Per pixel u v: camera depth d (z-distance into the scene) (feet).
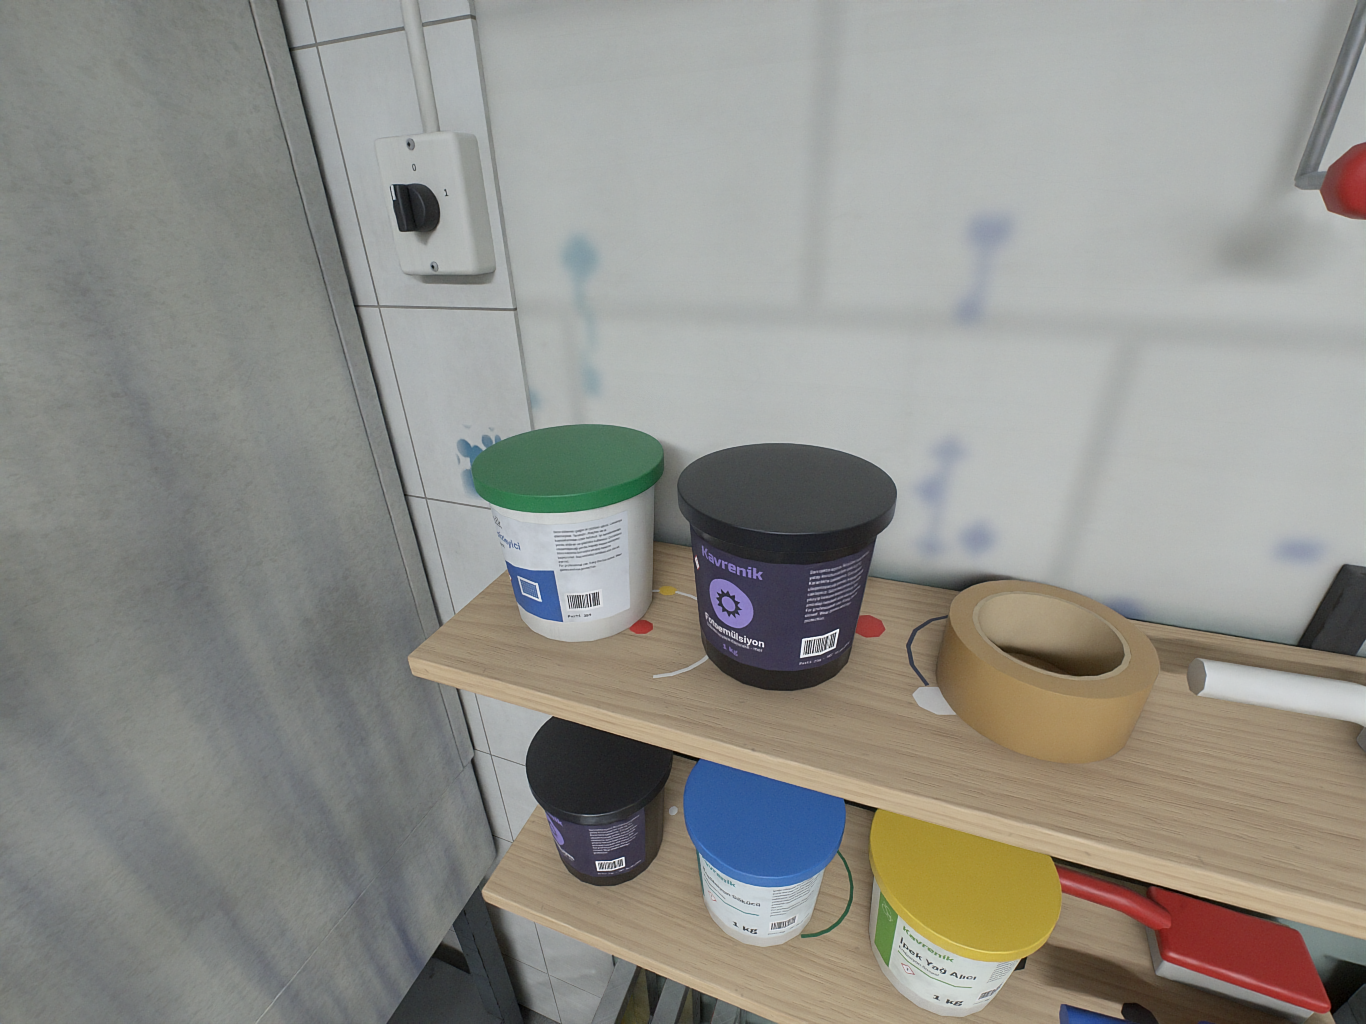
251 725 1.682
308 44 1.520
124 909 1.426
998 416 1.355
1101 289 1.182
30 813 1.231
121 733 1.376
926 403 1.398
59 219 1.149
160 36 1.255
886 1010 1.486
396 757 2.249
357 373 1.855
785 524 1.027
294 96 1.545
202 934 1.621
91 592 1.287
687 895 1.759
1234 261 1.089
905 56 1.129
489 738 2.671
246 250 1.492
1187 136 1.037
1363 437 1.133
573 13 1.295
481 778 2.855
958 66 1.107
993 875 1.383
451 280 1.685
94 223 1.201
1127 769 1.034
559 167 1.456
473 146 1.468
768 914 1.523
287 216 1.577
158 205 1.301
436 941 2.635
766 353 1.480
